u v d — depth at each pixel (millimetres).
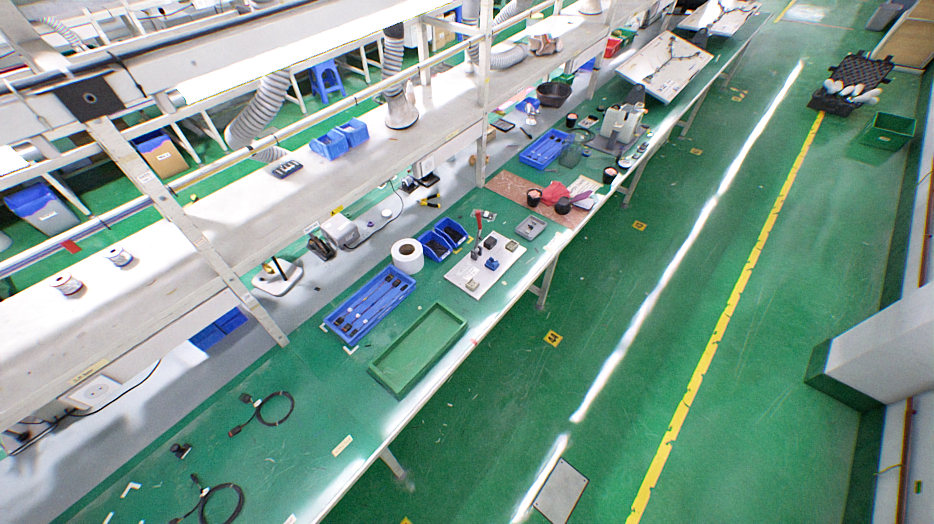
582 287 2671
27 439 1352
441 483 1902
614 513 1793
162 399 1434
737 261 2770
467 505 1836
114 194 3618
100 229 874
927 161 3118
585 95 2898
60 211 3206
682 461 1926
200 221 1335
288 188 1442
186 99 651
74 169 3928
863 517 1663
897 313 1808
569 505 1819
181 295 1117
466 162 2379
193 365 1522
